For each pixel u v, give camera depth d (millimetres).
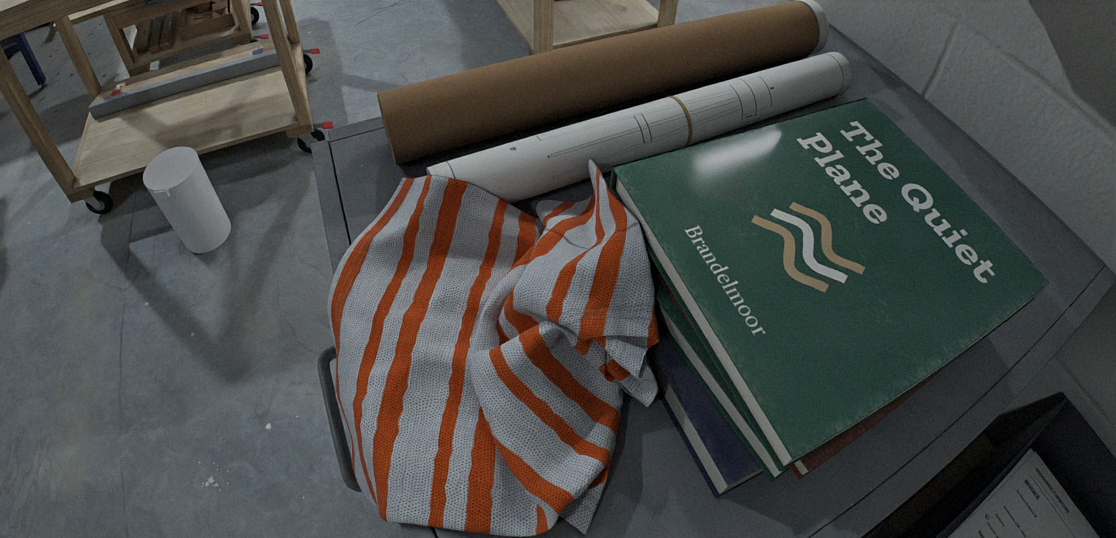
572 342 317
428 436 304
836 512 282
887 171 371
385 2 2680
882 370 263
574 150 435
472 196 402
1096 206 423
